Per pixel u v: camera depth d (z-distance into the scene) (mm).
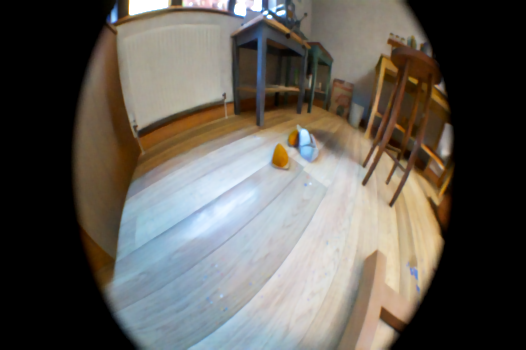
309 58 1362
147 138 623
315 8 1197
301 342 111
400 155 344
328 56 1264
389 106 338
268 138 776
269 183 471
